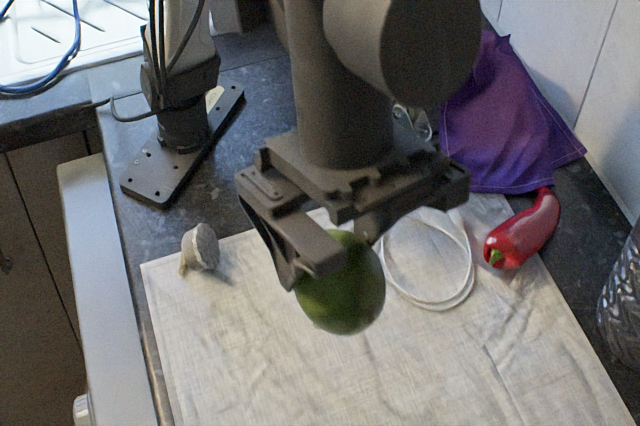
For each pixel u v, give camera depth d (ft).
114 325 2.668
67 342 4.160
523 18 3.186
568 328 2.462
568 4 2.849
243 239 2.642
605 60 2.705
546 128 2.870
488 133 2.969
